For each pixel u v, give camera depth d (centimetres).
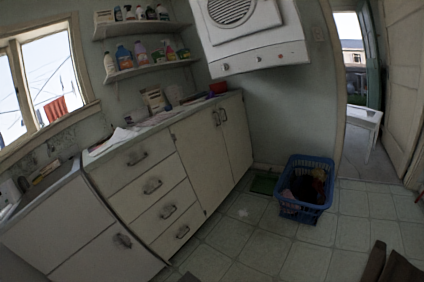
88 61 73.5
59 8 37.1
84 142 81.6
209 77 141.6
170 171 76.4
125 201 57.6
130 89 104.6
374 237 43.6
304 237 74.9
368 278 26.0
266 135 134.5
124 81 99.5
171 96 122.0
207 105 91.6
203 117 92.0
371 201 66.5
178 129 78.2
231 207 121.5
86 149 77.7
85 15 56.8
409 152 46.9
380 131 128.3
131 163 59.6
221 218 113.4
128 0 79.0
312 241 69.6
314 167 109.2
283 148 128.9
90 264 40.5
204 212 99.9
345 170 108.6
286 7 39.2
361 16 76.0
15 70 29.8
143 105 115.6
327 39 62.0
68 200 38.7
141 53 93.7
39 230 25.2
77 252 37.2
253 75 113.3
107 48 82.0
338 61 64.3
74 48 61.4
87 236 43.1
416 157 38.8
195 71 148.1
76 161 55.9
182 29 122.0
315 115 96.1
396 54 45.5
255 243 84.8
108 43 81.3
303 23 66.2
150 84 117.7
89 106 79.2
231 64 71.2
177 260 85.2
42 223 27.2
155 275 74.7
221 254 84.0
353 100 248.6
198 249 91.3
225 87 122.1
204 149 95.3
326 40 62.9
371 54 91.3
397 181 59.6
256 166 158.9
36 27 30.3
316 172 96.9
